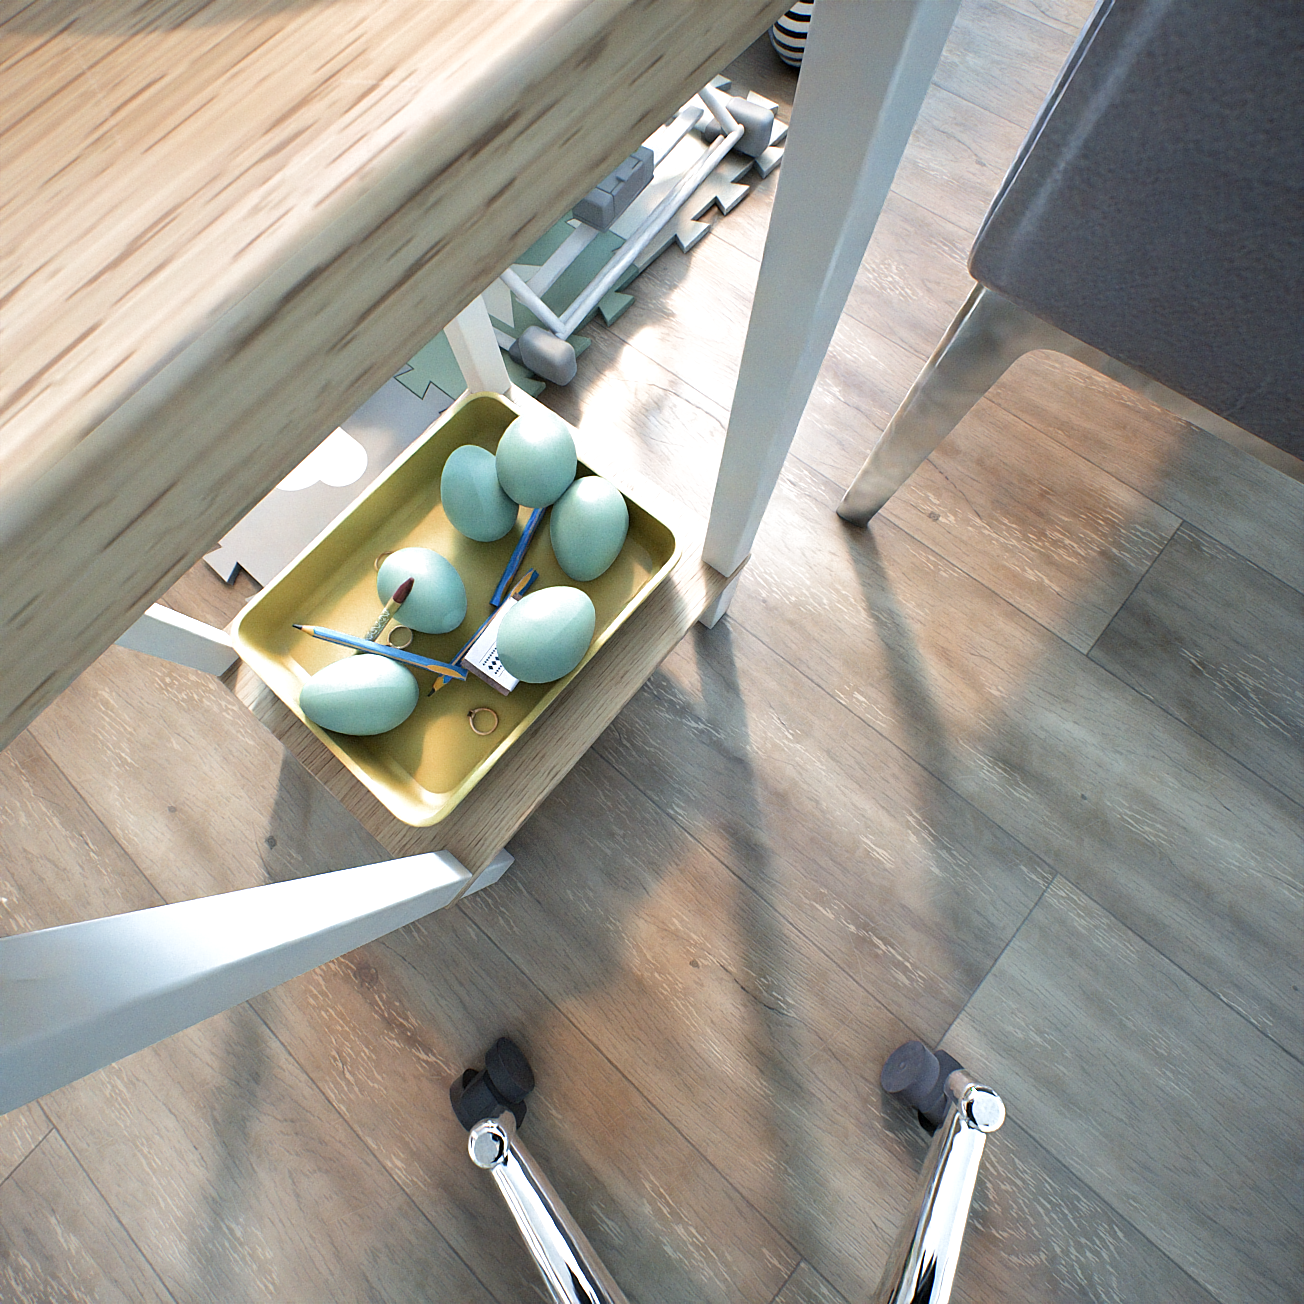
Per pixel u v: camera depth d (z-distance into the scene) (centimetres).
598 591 46.5
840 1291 45.8
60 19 6.4
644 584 46.4
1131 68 22.7
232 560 64.4
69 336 5.2
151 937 16.3
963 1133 41.0
